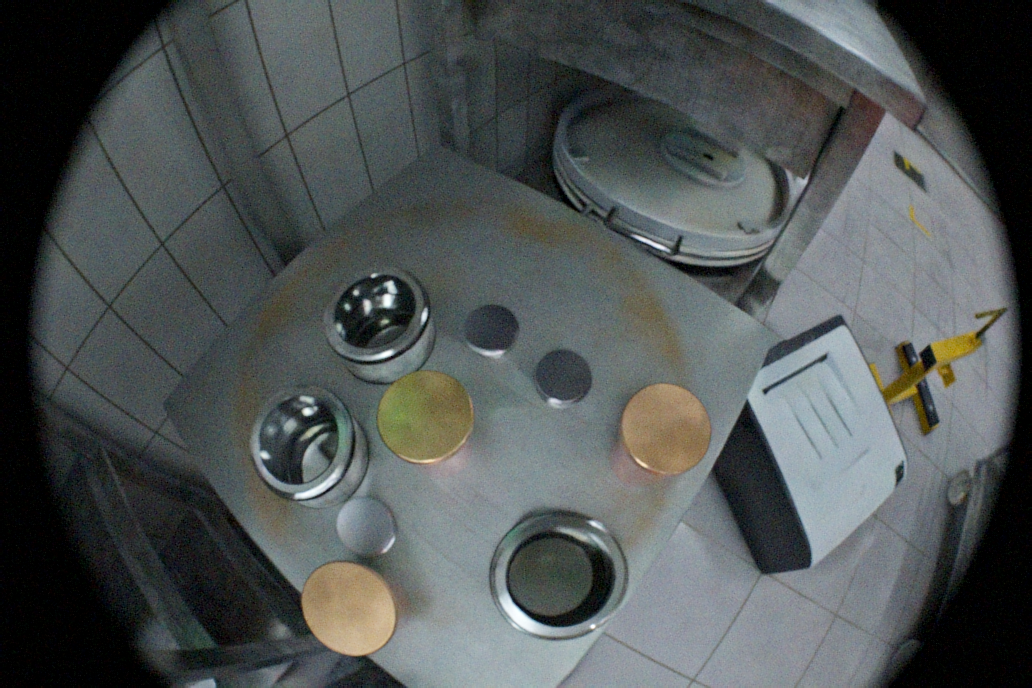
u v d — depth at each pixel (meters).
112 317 0.416
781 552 0.751
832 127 0.413
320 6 0.430
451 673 0.369
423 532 0.442
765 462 0.761
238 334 0.547
